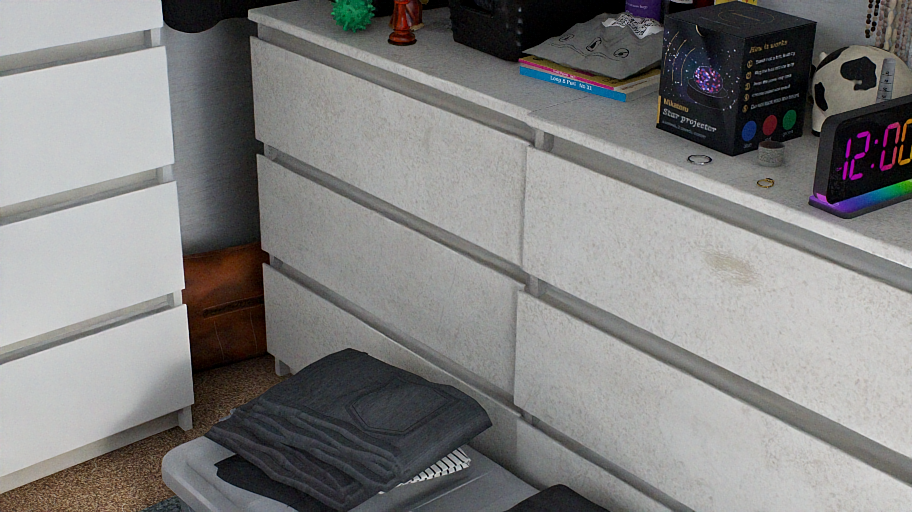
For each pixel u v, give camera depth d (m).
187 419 2.371
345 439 1.833
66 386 2.161
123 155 2.091
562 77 1.879
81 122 2.024
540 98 1.830
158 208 2.166
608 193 1.694
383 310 2.184
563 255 1.792
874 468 1.476
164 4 2.361
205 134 2.674
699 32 1.625
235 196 2.772
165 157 2.143
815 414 1.576
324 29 2.146
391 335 2.231
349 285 2.244
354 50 2.050
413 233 2.060
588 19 2.032
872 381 1.455
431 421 1.859
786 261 1.502
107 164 2.077
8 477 2.191
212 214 2.749
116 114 2.059
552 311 1.828
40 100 1.969
